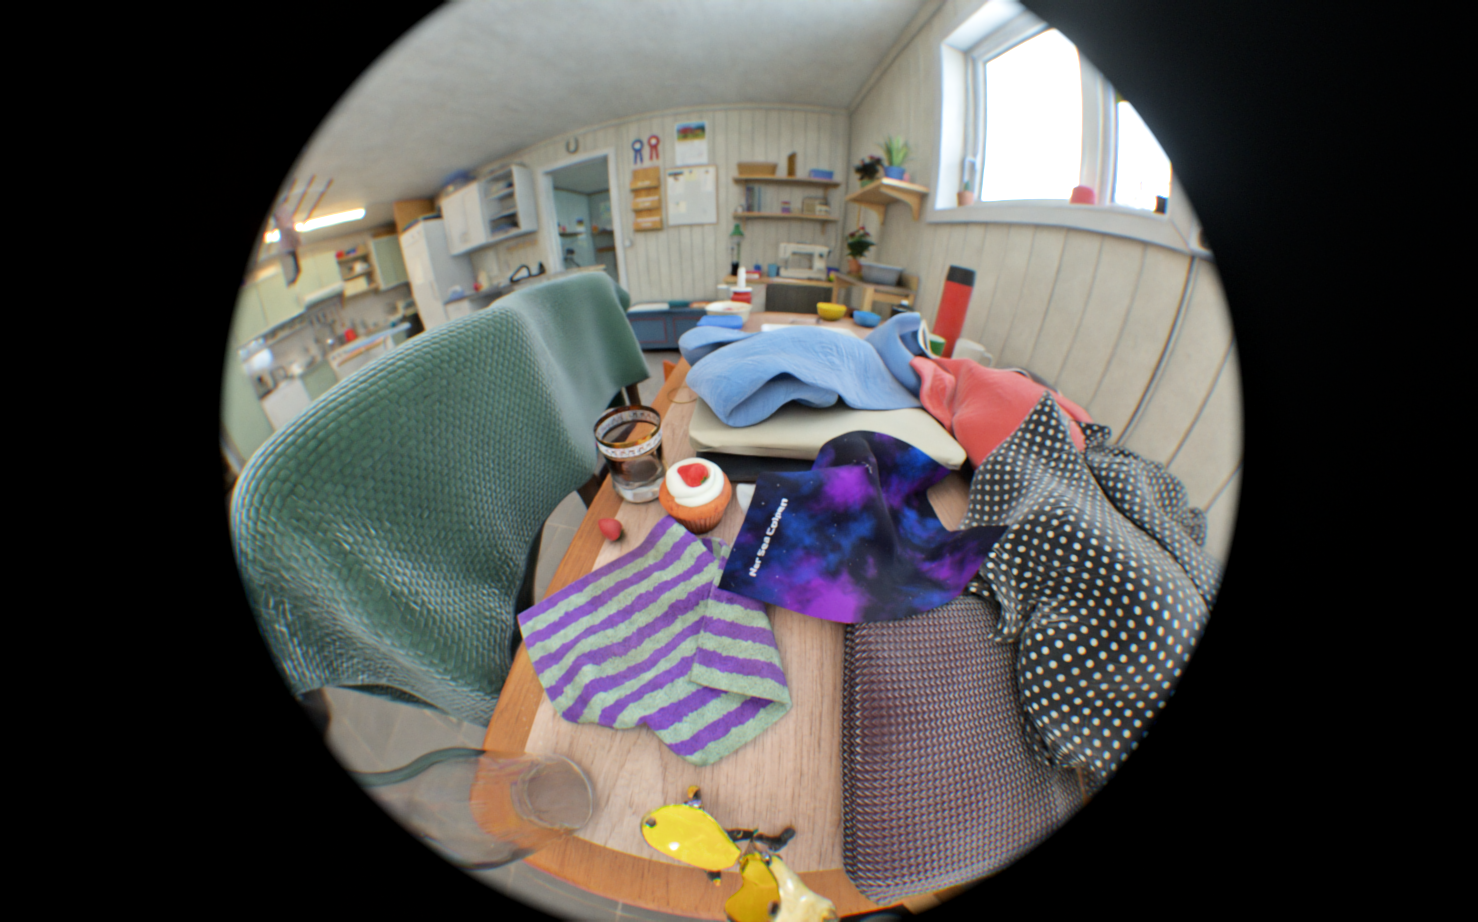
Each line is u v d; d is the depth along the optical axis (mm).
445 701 150
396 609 125
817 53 887
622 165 2005
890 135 1097
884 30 559
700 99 1552
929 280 1049
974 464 291
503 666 200
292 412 995
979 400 315
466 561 244
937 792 69
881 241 1498
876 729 111
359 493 132
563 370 581
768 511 198
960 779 70
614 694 148
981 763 74
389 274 2134
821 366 349
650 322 2555
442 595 187
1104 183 221
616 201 2211
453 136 1048
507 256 2519
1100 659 63
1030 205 426
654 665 176
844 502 208
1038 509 160
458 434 259
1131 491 124
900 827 59
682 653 181
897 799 74
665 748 133
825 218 2038
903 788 79
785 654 193
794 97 1480
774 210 2211
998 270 634
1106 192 228
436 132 880
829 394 327
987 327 728
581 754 120
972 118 575
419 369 205
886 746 101
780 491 199
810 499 202
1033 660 100
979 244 695
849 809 82
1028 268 514
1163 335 169
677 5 519
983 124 551
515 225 2244
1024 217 463
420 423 206
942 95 569
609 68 967
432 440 221
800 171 1974
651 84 1253
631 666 176
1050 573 131
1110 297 280
